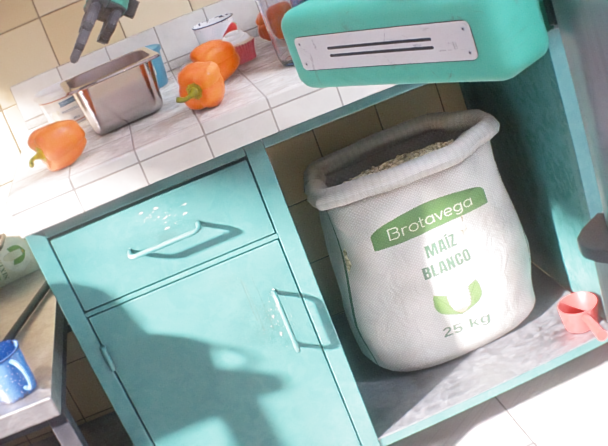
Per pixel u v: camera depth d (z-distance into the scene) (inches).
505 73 29.78
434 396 68.94
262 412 63.33
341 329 83.18
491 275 69.76
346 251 68.92
